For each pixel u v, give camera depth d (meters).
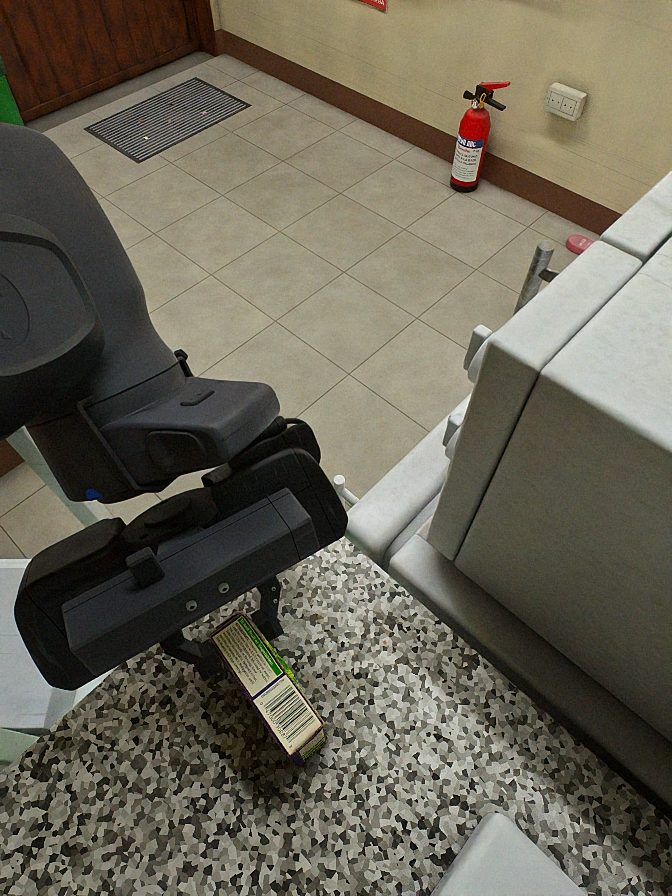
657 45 1.608
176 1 2.669
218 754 0.376
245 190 2.233
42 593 0.297
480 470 0.362
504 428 0.318
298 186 2.248
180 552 0.280
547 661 0.456
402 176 2.287
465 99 2.118
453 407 1.654
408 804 0.360
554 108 1.873
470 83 2.065
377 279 1.953
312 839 0.350
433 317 1.854
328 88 2.543
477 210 2.165
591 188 1.996
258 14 2.559
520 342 0.280
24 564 1.233
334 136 2.448
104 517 1.043
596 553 0.329
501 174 2.208
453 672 0.404
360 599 0.432
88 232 0.270
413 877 0.340
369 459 1.556
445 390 1.688
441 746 0.378
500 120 2.073
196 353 1.767
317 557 0.451
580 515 0.317
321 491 0.360
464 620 0.474
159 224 2.116
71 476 0.290
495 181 2.246
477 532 0.415
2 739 0.722
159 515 0.337
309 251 2.033
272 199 2.201
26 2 2.257
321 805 0.360
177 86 2.681
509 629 0.470
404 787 0.365
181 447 0.272
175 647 0.349
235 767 0.371
